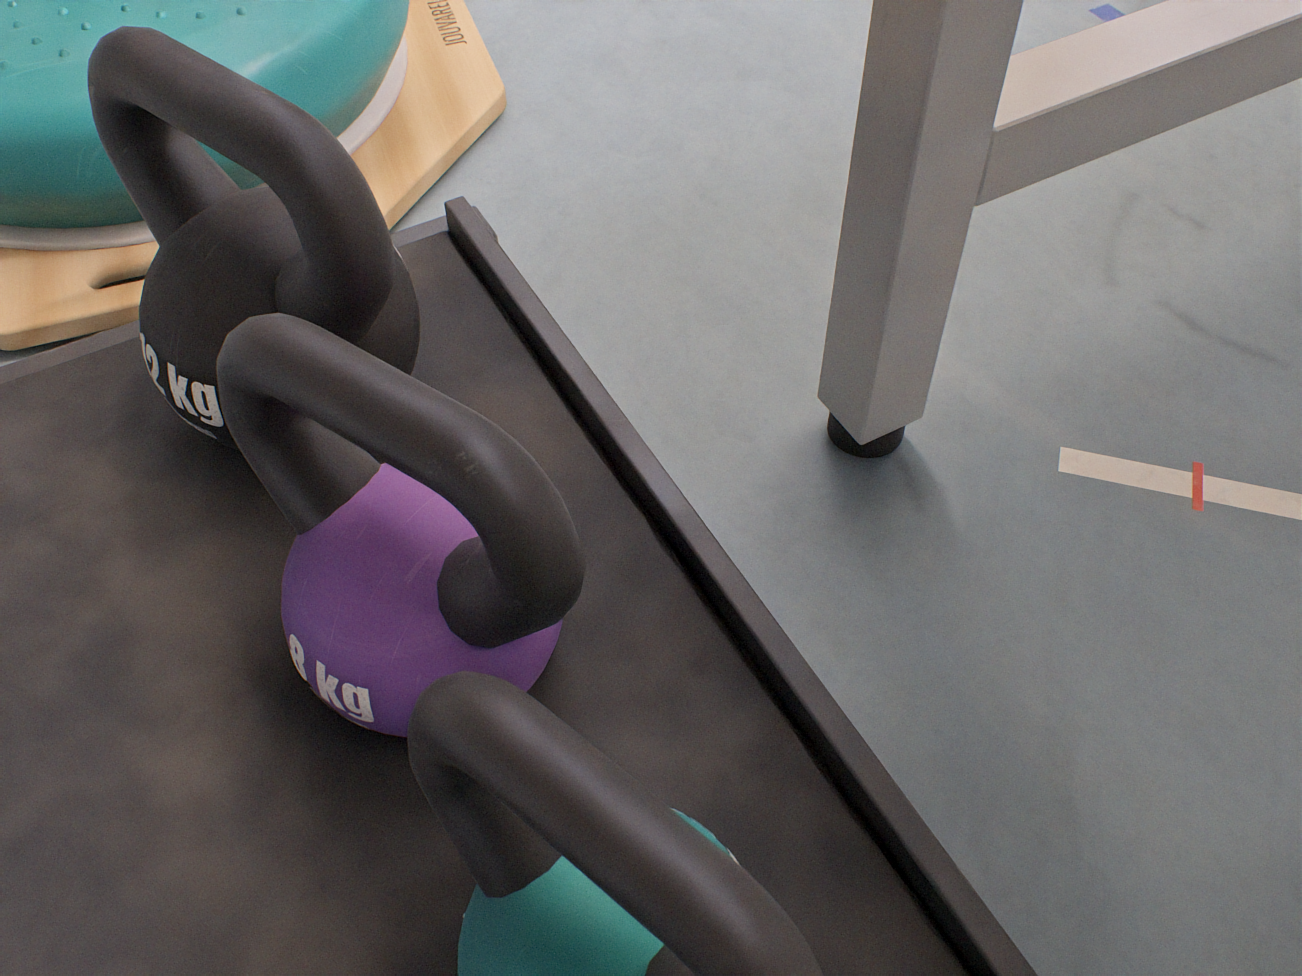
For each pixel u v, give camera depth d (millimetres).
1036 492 727
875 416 709
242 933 493
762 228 884
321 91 836
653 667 569
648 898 328
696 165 932
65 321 797
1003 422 762
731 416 769
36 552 616
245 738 548
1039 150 610
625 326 822
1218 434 754
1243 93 666
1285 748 620
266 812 526
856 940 488
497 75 968
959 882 484
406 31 1010
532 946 398
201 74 522
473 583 461
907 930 490
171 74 526
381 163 897
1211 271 848
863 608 677
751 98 987
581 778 345
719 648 575
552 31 1055
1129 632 665
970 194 607
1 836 521
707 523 716
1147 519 713
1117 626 667
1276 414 764
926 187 586
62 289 814
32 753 545
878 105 576
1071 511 718
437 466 414
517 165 935
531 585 431
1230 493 724
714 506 724
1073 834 593
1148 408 768
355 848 515
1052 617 671
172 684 566
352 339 580
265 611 591
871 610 676
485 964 408
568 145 951
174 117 530
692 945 323
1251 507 717
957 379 786
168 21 803
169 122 539
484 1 1087
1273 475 733
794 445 753
